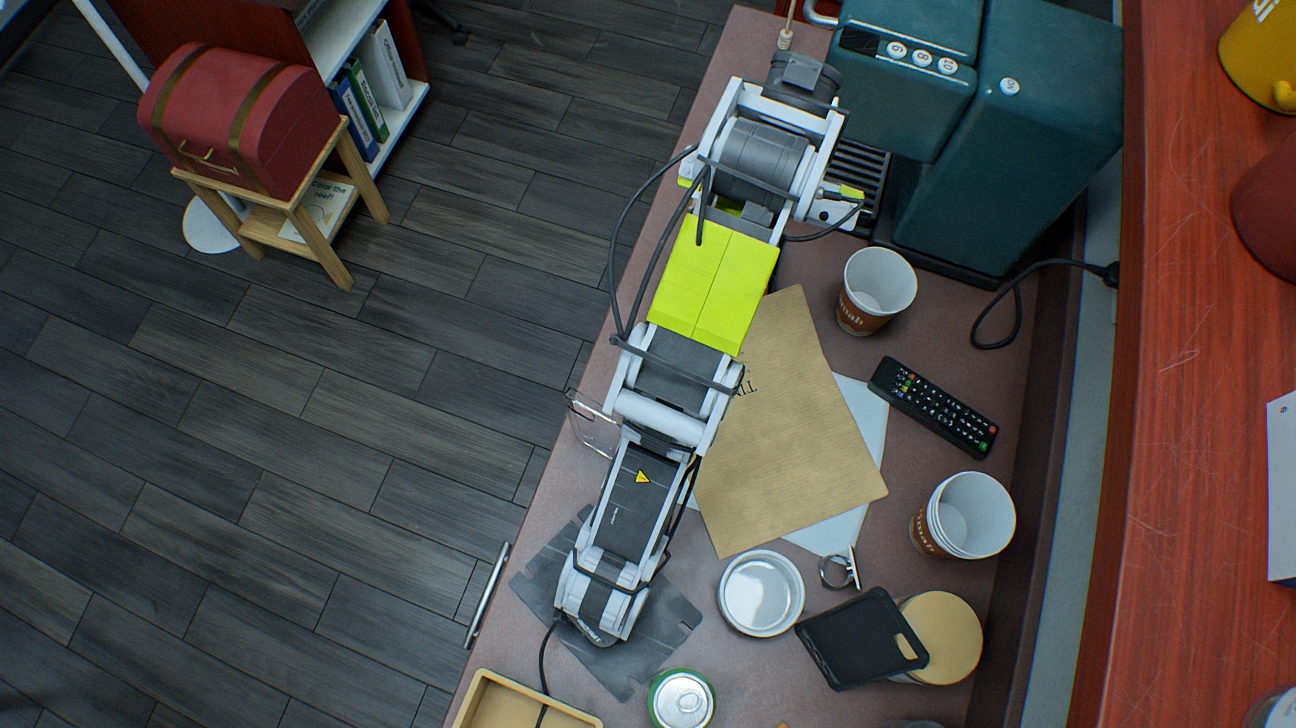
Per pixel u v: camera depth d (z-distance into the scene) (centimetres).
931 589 77.9
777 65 52.0
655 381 49.2
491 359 186.7
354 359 187.0
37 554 167.0
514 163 210.2
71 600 162.7
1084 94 65.0
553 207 204.1
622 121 215.7
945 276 93.0
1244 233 34.3
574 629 76.1
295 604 163.3
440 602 163.7
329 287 195.2
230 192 158.2
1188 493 29.8
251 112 140.1
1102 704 26.6
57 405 182.6
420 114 217.9
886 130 74.0
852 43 67.0
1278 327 32.9
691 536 80.7
